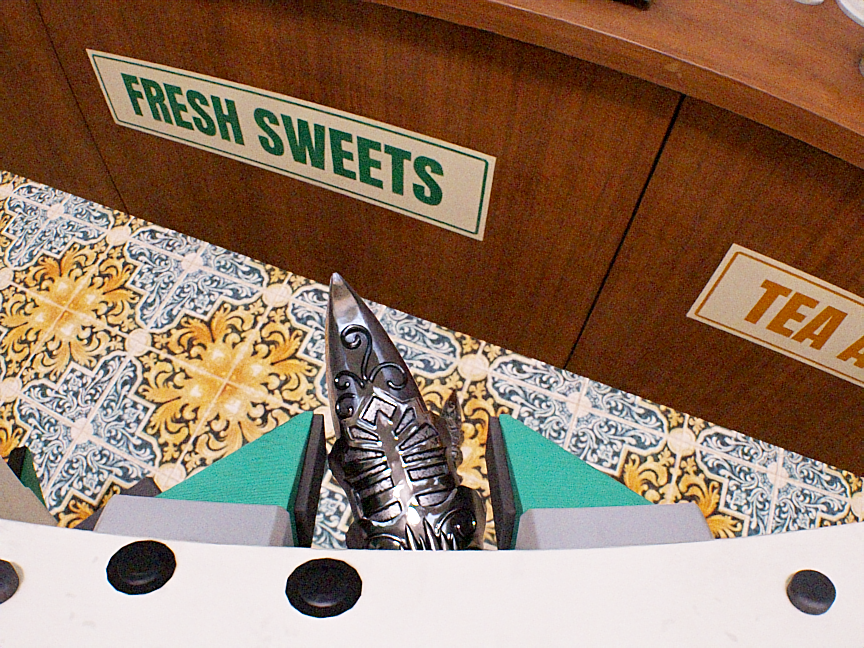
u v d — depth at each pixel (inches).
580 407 18.73
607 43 20.18
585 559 2.73
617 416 18.61
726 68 19.37
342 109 28.94
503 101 25.04
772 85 19.13
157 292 20.28
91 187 45.30
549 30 20.69
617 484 3.96
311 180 34.25
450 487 4.51
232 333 19.60
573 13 20.40
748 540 2.79
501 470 4.28
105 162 41.39
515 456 4.28
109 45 30.98
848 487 17.47
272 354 19.28
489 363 19.39
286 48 27.00
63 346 19.10
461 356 19.48
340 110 29.05
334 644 2.31
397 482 4.41
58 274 20.53
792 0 22.72
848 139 18.70
